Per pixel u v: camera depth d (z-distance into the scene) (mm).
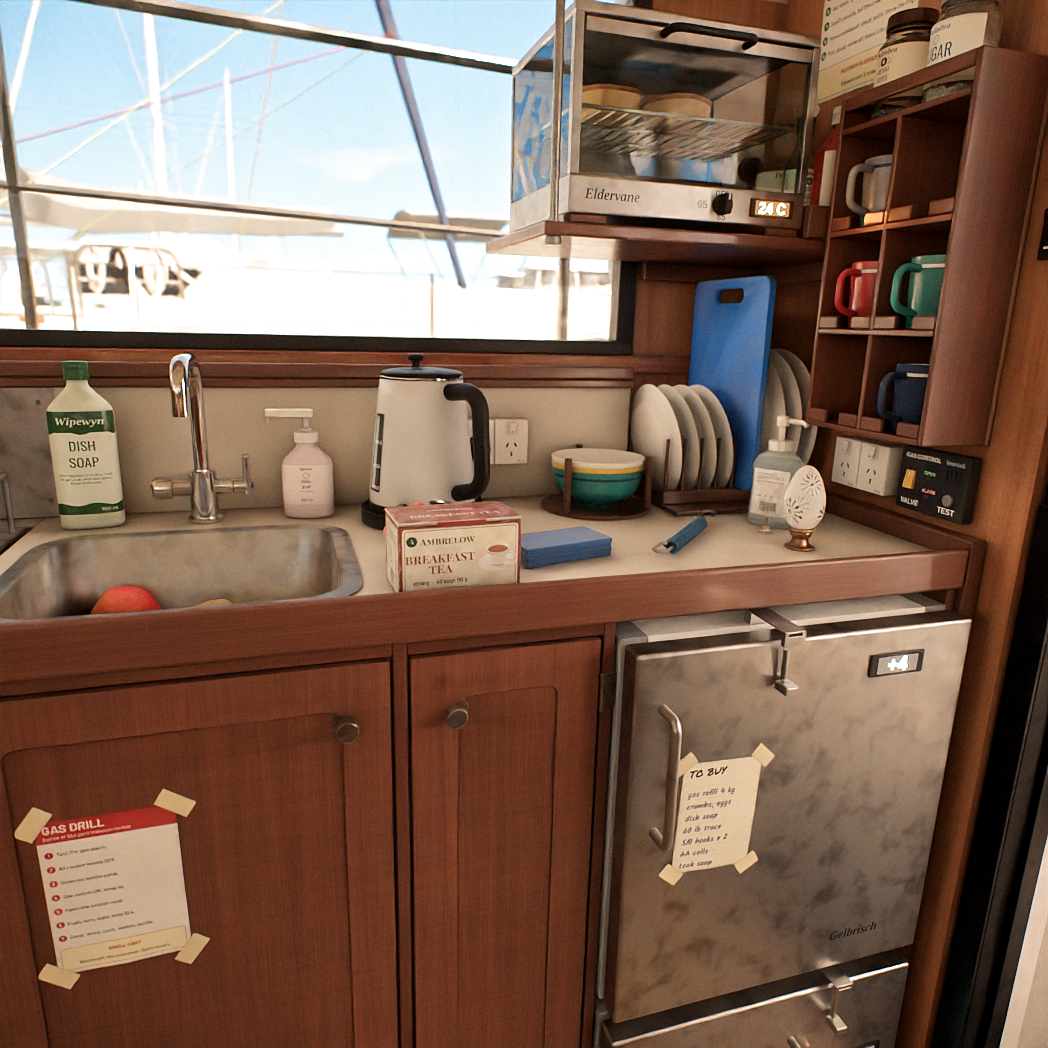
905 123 961
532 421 1281
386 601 768
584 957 988
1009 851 1020
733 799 920
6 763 709
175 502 1144
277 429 1162
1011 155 888
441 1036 939
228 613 723
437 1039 939
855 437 1203
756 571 895
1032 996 1212
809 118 1062
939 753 1009
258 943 835
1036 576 942
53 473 1084
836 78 1219
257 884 817
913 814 1023
